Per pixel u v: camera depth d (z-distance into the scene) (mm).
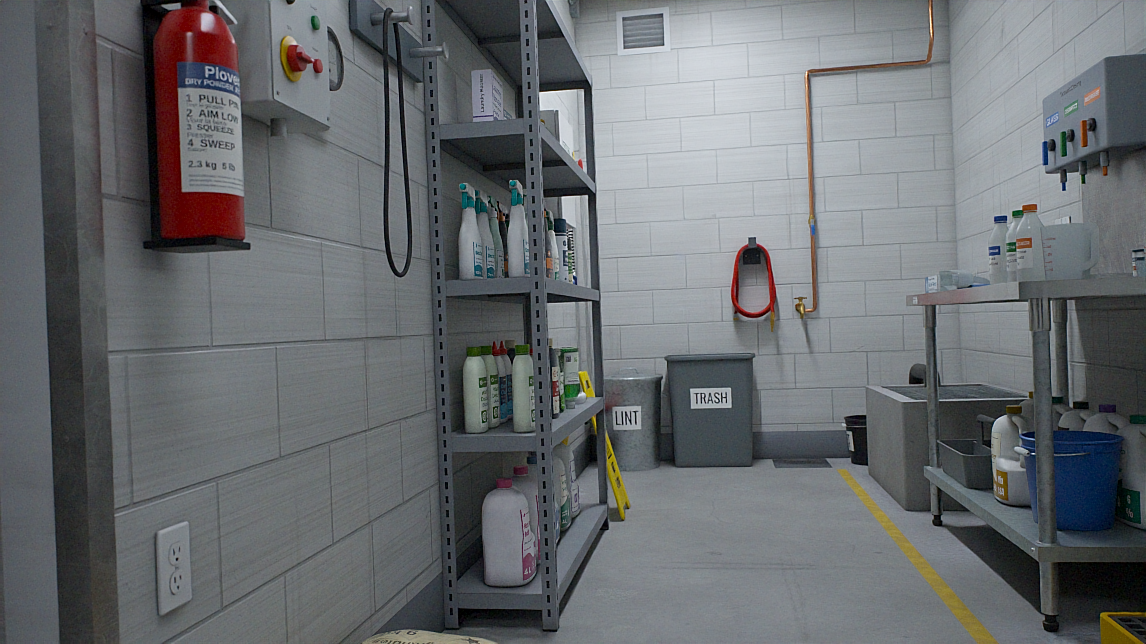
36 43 1082
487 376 2572
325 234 1769
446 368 2414
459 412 2641
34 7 1082
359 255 1936
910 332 5004
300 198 1667
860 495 4005
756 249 5131
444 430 2417
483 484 2879
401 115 2051
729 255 5161
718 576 2828
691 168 5192
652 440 4935
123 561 1138
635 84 5240
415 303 2288
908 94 4993
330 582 1734
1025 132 3821
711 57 5167
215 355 1365
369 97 2027
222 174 1189
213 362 1358
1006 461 2718
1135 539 2250
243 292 1453
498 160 2921
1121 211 2943
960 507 3616
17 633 1096
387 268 2100
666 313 5223
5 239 1093
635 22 5262
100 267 1113
